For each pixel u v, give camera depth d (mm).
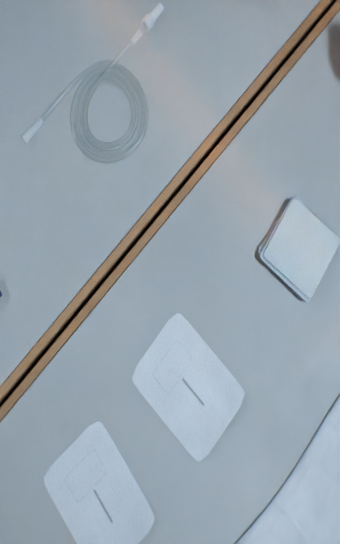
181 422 428
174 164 453
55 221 447
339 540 416
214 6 470
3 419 428
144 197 450
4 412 429
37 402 430
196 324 437
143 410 429
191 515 420
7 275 442
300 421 429
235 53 465
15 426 428
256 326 437
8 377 433
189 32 467
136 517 418
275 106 459
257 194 450
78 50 465
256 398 431
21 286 441
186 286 441
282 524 417
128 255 444
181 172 452
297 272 431
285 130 457
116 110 458
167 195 450
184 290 441
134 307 439
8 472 424
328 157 454
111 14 469
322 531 417
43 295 440
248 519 420
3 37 466
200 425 427
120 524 418
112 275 442
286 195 450
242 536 417
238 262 443
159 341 435
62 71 462
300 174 452
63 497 421
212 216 448
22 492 422
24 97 460
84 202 449
